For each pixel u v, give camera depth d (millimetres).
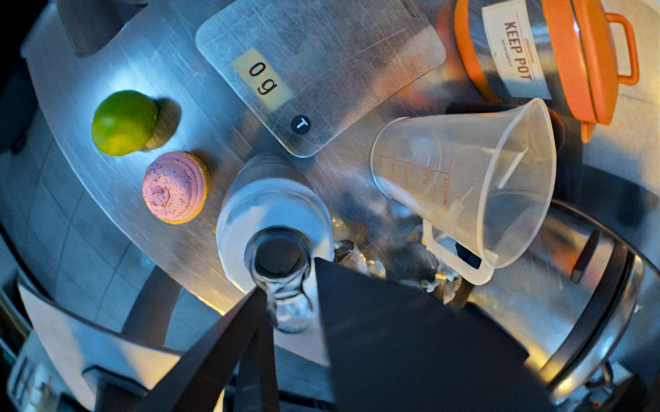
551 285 237
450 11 182
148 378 196
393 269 319
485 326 314
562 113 177
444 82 228
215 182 178
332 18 138
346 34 151
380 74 181
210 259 203
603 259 191
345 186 237
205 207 182
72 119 65
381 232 282
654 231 186
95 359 137
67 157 76
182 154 129
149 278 442
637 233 239
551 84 144
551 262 250
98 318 666
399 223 288
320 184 224
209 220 189
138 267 757
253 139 178
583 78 103
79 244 517
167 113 130
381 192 258
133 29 66
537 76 151
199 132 152
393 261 312
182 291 921
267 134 182
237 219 70
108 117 71
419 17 162
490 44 166
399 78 189
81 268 548
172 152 125
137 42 77
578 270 192
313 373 1629
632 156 191
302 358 1492
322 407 1837
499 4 122
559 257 244
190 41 108
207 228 191
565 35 86
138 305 344
